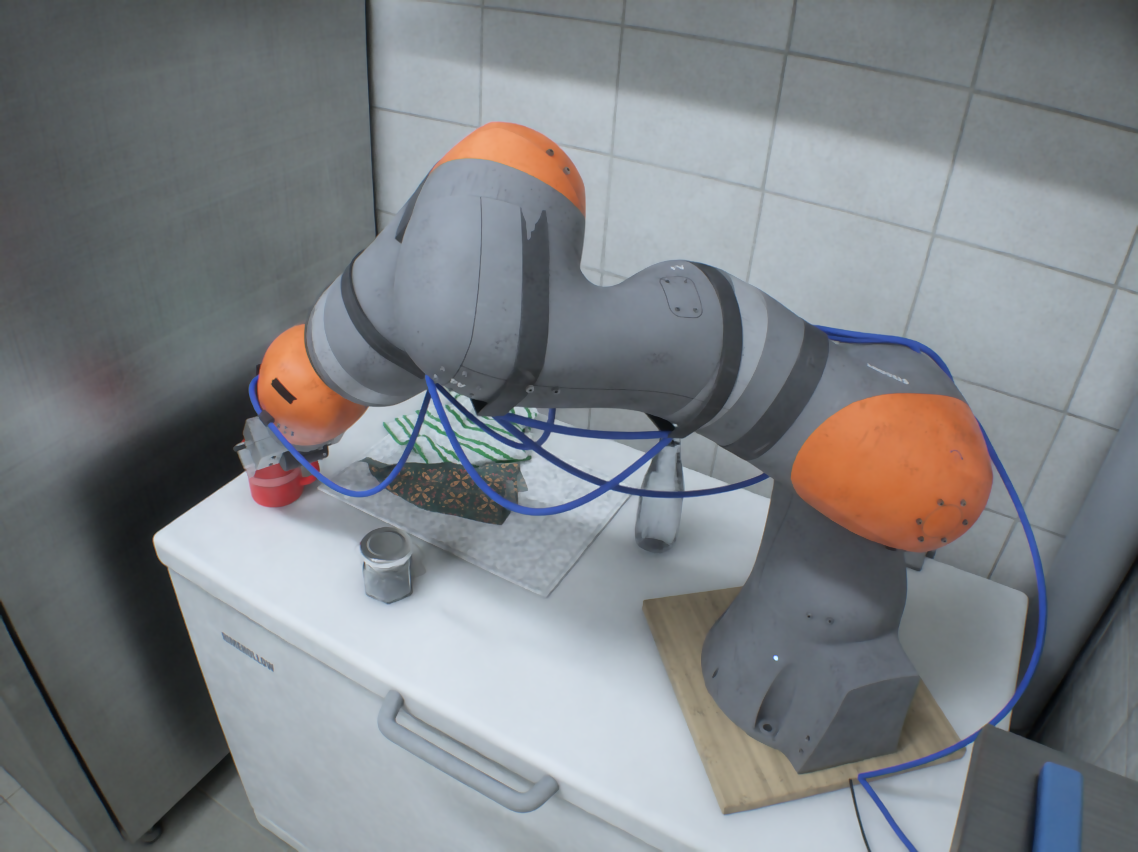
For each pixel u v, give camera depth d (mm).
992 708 985
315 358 770
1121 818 478
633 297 626
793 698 883
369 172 1517
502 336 568
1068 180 983
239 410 1422
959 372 1176
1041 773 499
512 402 612
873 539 733
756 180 1196
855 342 775
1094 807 486
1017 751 523
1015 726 1280
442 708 957
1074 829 457
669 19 1143
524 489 1287
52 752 1251
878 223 1136
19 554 1101
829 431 674
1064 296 1051
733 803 850
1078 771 509
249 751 1412
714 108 1175
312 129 1354
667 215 1295
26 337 1016
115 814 1421
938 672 1032
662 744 929
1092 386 1085
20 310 997
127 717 1387
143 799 1480
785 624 866
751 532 1243
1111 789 497
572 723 947
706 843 831
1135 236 971
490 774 995
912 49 1005
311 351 773
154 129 1087
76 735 1288
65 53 930
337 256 1518
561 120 1306
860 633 840
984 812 485
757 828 845
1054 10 899
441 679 987
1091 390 1088
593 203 1350
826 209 1165
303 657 1099
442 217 576
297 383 859
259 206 1310
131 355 1181
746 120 1160
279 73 1249
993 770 511
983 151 1020
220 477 1431
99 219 1059
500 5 1259
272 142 1287
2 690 1133
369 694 1052
